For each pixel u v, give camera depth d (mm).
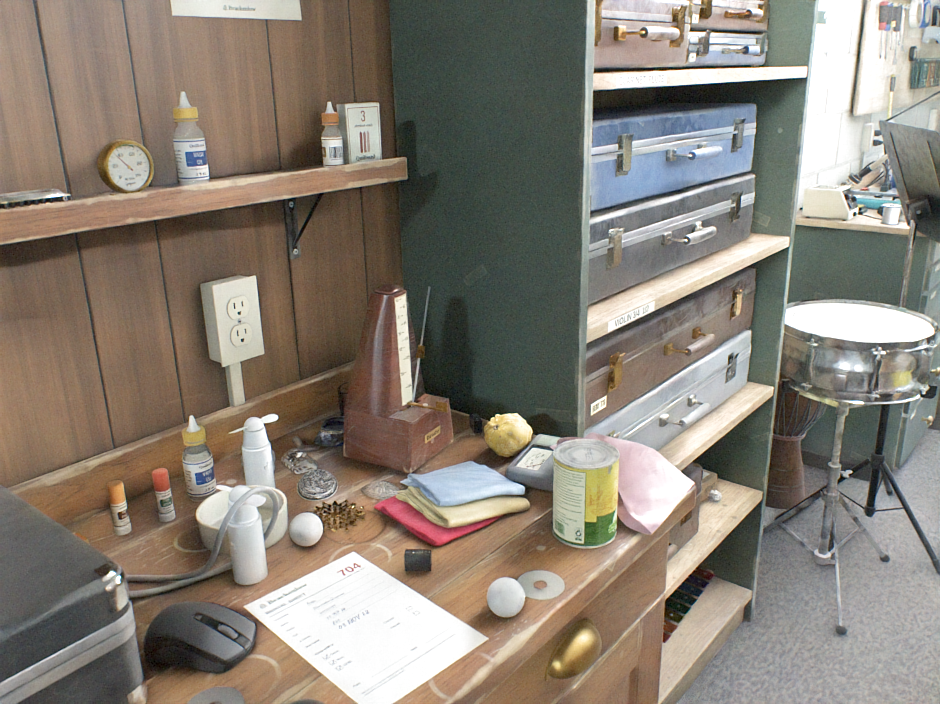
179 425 1109
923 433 3017
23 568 658
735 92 1814
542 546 932
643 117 1349
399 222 1371
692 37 1454
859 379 1946
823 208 2710
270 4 1101
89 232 972
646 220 1398
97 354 1010
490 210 1235
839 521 2617
